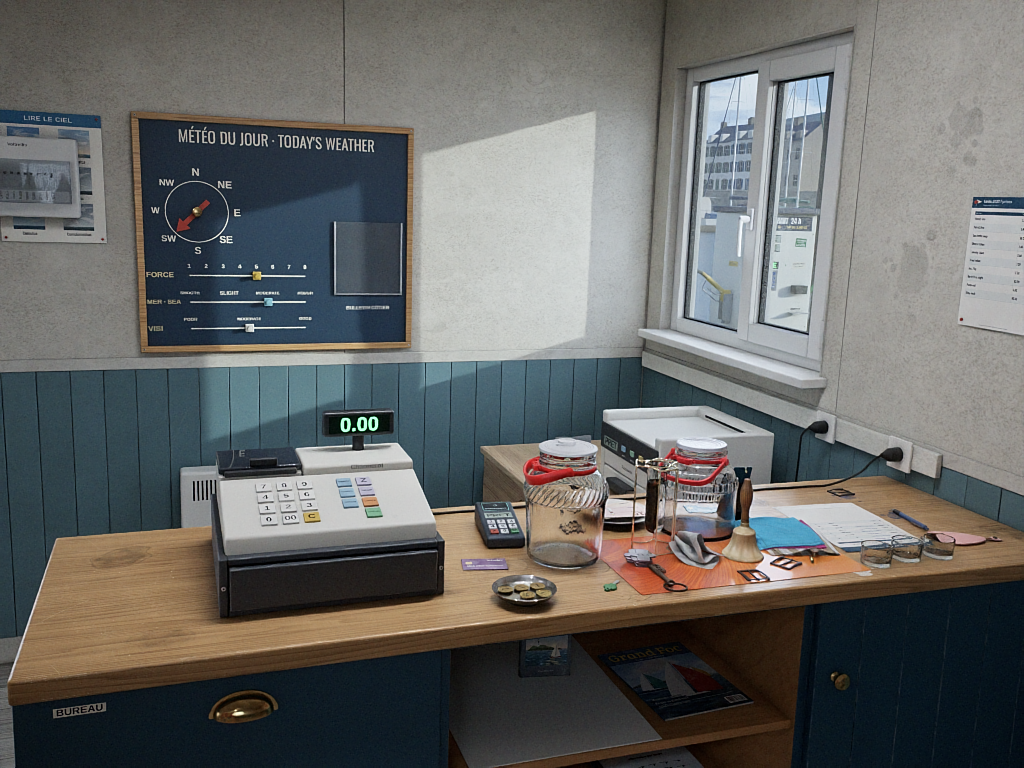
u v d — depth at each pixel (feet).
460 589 5.697
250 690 4.944
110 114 10.182
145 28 10.140
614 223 12.265
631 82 11.987
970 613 6.477
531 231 11.925
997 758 6.809
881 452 8.384
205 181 10.530
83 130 10.112
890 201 8.302
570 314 12.303
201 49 10.347
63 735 4.690
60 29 9.896
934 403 7.887
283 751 5.072
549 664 6.693
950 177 7.664
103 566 5.878
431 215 11.481
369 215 11.169
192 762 4.923
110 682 4.665
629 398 12.794
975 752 6.730
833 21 8.954
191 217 10.531
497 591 5.589
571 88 11.751
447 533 6.628
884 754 6.461
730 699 6.477
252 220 10.762
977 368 7.459
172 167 10.398
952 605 6.412
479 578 5.870
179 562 5.973
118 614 5.234
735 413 10.673
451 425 12.046
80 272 10.369
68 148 9.884
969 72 7.463
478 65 11.332
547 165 11.833
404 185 11.236
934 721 6.553
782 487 7.929
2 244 10.085
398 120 11.150
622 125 12.054
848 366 8.874
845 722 6.300
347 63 10.853
